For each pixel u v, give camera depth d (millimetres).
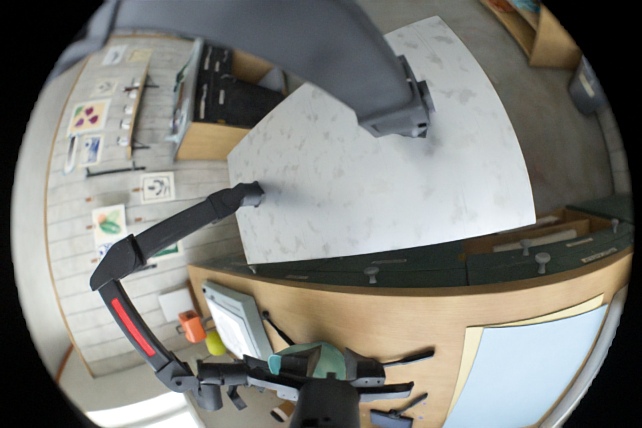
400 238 290
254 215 529
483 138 185
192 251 1220
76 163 461
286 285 408
